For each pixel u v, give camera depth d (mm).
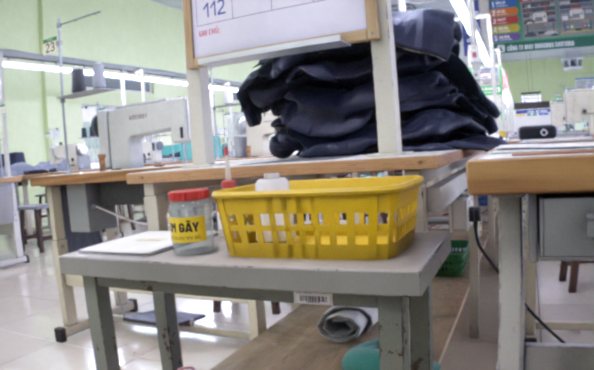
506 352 635
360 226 683
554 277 2645
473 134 1496
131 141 2175
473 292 1921
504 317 633
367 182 866
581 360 921
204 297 1893
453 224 1183
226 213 770
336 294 694
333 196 689
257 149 3281
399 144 1039
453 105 1427
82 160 5040
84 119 5248
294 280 685
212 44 1160
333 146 1298
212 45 1160
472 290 1922
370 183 863
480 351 1807
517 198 611
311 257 724
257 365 1336
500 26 12347
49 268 3908
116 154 2196
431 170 1005
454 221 1182
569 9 11562
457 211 1176
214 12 1148
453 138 1527
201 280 751
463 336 1973
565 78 24813
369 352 1226
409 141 1387
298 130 1357
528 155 577
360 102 1321
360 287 646
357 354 1239
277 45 1037
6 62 5481
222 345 2095
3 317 2603
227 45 1143
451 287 1910
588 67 24237
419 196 908
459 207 1173
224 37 1144
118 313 2522
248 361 1367
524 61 25613
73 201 2193
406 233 747
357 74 1350
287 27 1076
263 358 1381
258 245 756
